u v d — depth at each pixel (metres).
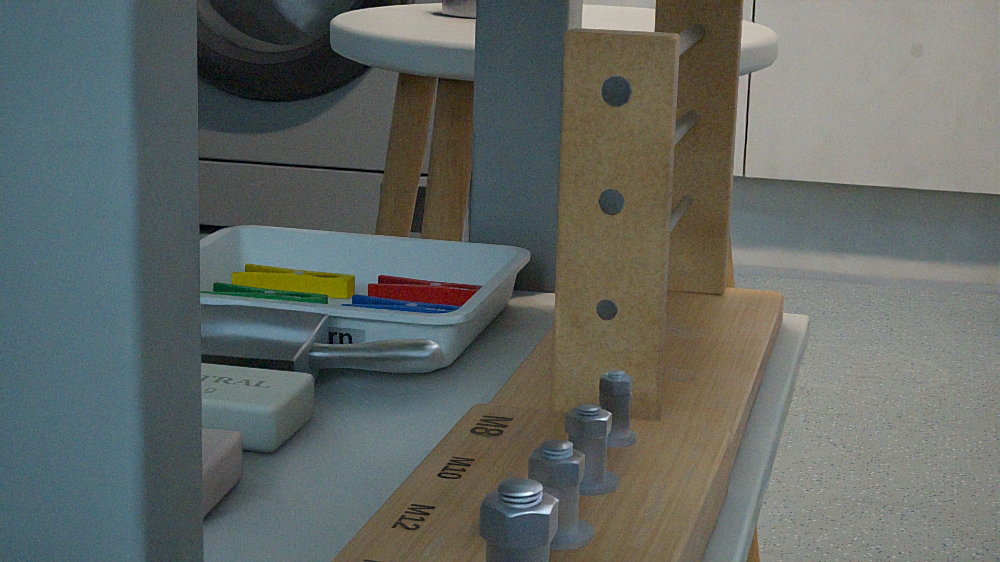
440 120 1.312
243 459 0.834
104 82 0.511
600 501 0.710
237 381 0.871
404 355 0.923
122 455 0.537
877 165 2.445
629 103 0.798
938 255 2.518
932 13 2.382
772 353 1.032
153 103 0.524
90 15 0.507
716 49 1.052
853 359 2.173
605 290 0.820
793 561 1.557
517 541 0.601
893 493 1.727
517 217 1.150
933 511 1.683
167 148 0.536
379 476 0.817
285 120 2.662
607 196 0.808
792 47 2.435
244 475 0.814
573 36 0.797
